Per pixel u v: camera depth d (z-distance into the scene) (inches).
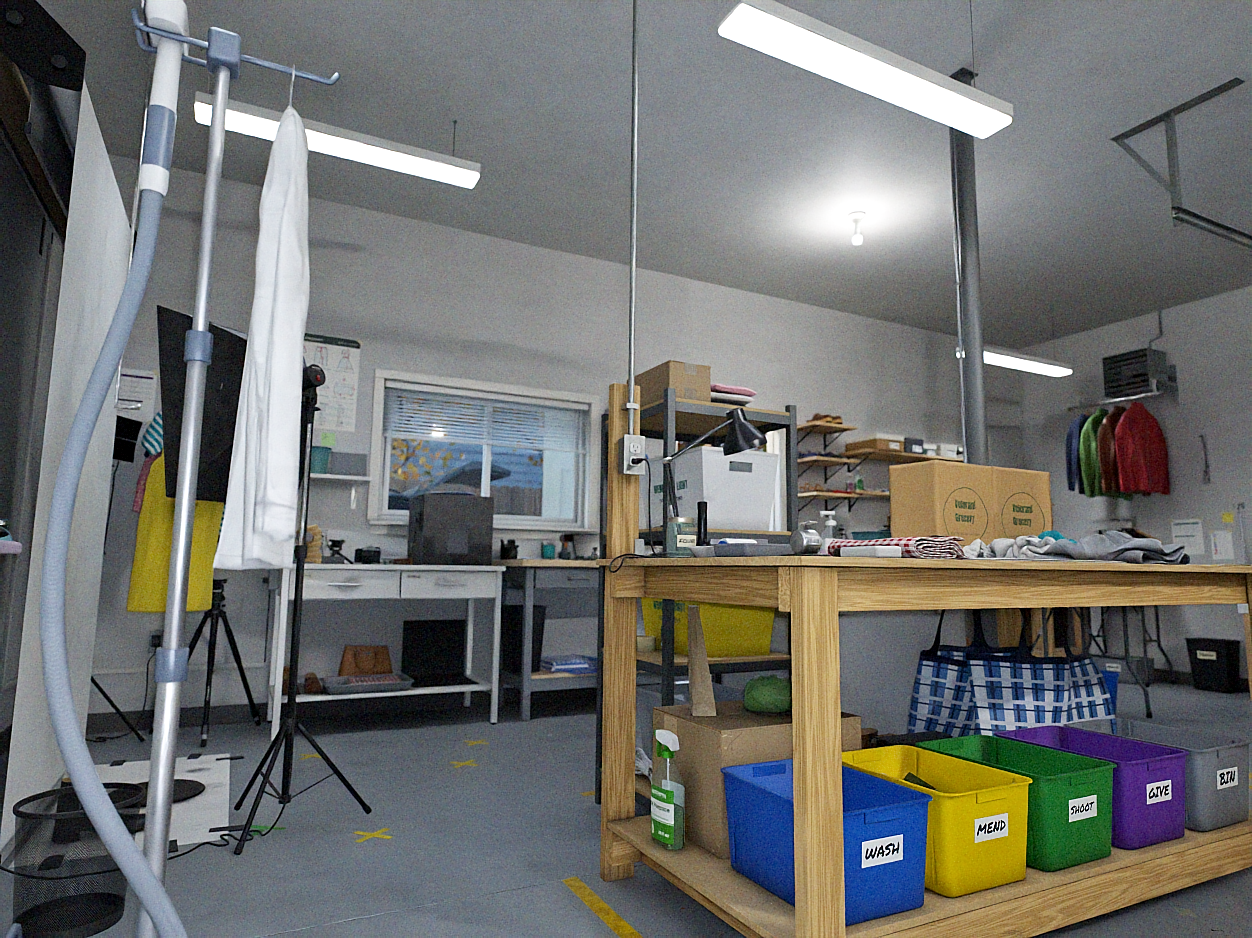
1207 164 161.72
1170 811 79.03
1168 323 248.73
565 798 112.14
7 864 85.22
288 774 99.23
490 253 200.23
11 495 128.93
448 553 168.66
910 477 107.80
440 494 169.23
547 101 142.60
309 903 76.28
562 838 95.50
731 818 70.22
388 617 178.76
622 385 89.44
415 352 188.34
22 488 133.68
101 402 39.62
